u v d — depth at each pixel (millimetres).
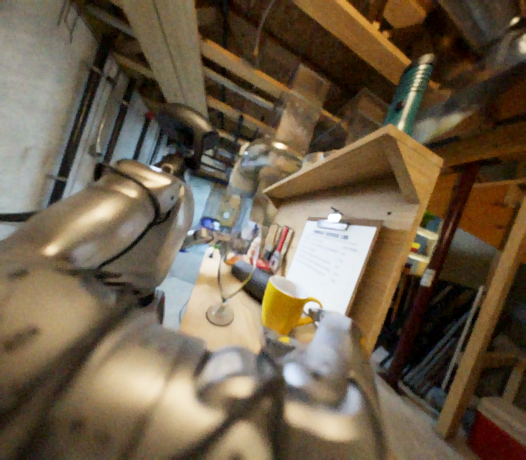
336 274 309
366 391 82
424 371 1033
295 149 632
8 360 50
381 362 1210
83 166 1271
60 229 98
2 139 798
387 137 207
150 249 258
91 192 125
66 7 864
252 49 1147
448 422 802
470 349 810
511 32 604
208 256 597
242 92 1280
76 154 1185
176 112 276
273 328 260
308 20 911
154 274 278
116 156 1577
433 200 1229
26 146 896
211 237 490
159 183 176
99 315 70
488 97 683
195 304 291
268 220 927
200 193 4805
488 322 787
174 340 76
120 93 1378
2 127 785
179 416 51
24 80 804
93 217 111
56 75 919
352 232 306
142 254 255
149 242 255
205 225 3962
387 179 297
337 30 717
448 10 595
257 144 637
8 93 767
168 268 310
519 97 654
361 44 741
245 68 1018
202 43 939
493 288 805
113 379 55
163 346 70
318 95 923
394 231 256
